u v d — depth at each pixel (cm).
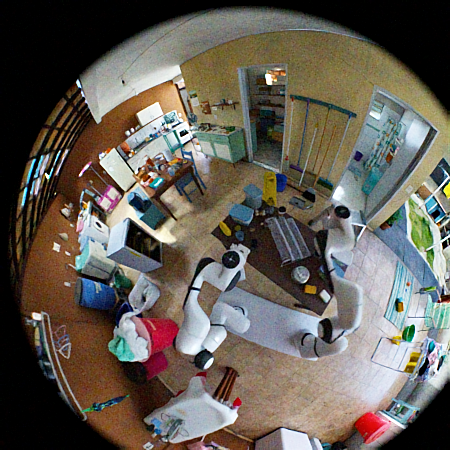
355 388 83.9
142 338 83.9
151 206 192.3
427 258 135.4
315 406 85.3
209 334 59.1
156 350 97.4
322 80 58.0
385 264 157.6
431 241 144.2
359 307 34.8
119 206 286.8
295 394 102.9
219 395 70.5
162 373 122.6
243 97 137.8
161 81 134.8
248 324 71.0
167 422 29.5
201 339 42.3
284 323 99.2
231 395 110.0
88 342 59.2
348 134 101.9
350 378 96.4
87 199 212.2
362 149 246.4
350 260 86.4
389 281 145.1
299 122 133.3
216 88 131.9
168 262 196.5
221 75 101.5
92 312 102.1
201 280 53.3
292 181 240.4
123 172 255.4
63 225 106.6
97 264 150.3
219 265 54.7
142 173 178.3
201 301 169.3
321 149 149.4
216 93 143.3
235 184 248.4
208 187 253.3
